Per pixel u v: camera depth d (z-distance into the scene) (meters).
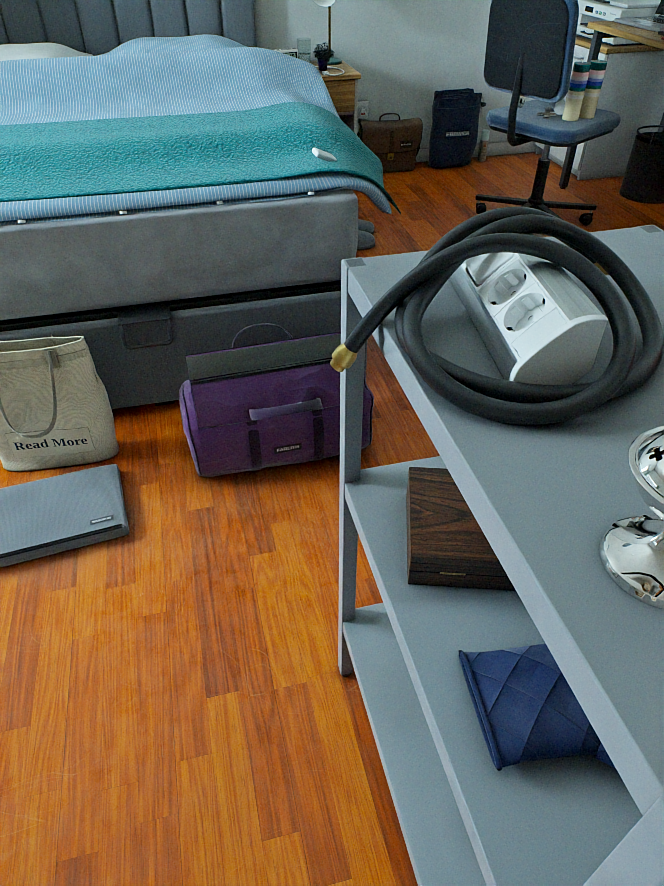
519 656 0.677
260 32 3.113
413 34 3.278
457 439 0.473
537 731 0.611
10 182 1.630
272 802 1.095
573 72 2.476
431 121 3.581
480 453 0.461
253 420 1.580
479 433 0.479
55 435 1.666
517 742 0.606
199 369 1.688
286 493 1.660
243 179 1.641
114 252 1.609
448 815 0.897
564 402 0.474
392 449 1.789
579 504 0.422
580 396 0.475
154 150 1.752
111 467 1.695
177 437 1.835
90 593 1.426
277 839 1.052
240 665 1.291
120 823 1.072
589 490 0.432
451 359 0.555
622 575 0.370
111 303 1.700
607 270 0.595
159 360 1.812
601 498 0.426
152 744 1.172
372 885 1.003
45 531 1.522
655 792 0.292
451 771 0.613
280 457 1.663
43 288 1.623
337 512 1.608
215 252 1.670
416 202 3.219
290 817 1.077
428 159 3.704
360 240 2.769
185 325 1.761
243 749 1.164
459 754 0.621
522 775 0.605
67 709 1.223
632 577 0.368
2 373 1.533
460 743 0.629
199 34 2.984
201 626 1.360
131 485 1.687
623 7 3.008
